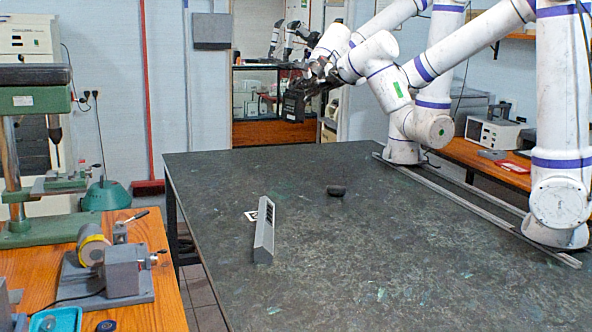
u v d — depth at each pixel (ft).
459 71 11.614
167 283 4.466
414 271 4.791
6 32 7.982
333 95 18.499
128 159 10.779
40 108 4.859
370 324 3.957
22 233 5.143
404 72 5.560
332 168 7.866
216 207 6.191
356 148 9.063
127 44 10.112
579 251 5.303
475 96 10.090
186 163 7.902
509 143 9.123
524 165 8.339
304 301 4.243
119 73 10.221
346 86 12.096
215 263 4.832
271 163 8.030
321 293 4.371
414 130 7.416
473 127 9.863
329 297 4.314
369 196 6.713
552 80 4.428
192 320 8.341
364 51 5.280
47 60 8.289
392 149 7.991
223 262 4.855
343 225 5.777
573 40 4.283
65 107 4.929
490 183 8.969
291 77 21.822
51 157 8.756
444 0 6.850
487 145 9.286
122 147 10.665
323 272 4.724
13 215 5.138
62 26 9.641
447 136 7.322
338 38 6.358
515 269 4.885
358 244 5.315
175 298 4.240
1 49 8.027
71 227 5.314
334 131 16.076
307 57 18.919
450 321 4.026
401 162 7.888
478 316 4.104
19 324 2.236
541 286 4.590
